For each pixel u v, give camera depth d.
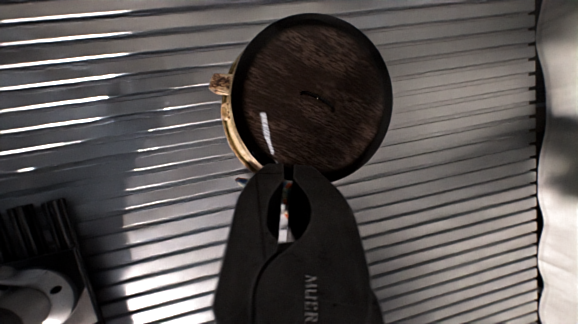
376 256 0.457
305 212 0.132
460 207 0.476
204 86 0.377
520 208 0.503
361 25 0.396
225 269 0.086
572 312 0.493
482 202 0.484
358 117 0.212
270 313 0.075
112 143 0.354
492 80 0.467
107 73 0.342
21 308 0.290
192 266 0.400
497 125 0.468
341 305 0.080
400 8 0.410
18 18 0.316
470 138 0.460
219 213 0.394
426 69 0.427
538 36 0.453
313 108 0.203
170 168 0.384
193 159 0.377
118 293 0.382
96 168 0.354
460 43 0.432
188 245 0.392
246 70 0.191
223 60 0.366
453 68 0.440
